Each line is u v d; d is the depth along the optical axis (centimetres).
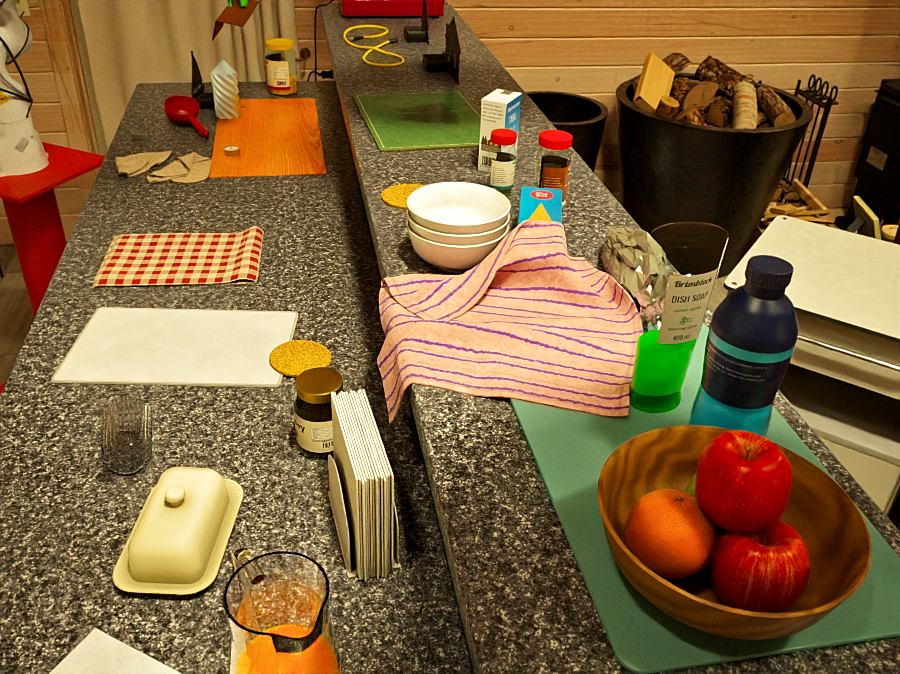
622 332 108.1
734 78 348.0
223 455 116.3
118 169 196.8
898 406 183.2
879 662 68.7
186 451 116.7
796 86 381.1
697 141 311.6
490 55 226.4
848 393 186.6
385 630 92.9
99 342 138.0
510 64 355.4
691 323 88.3
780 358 78.7
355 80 202.0
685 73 370.3
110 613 93.5
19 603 94.2
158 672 87.4
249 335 141.4
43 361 133.4
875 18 374.1
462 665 89.6
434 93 193.9
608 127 379.2
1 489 109.1
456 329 104.5
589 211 142.4
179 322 144.0
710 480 67.1
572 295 114.1
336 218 182.3
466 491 83.8
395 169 155.0
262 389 129.4
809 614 61.9
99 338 139.0
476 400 96.5
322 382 112.2
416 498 110.6
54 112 332.7
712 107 336.4
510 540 78.4
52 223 240.3
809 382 189.7
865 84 391.0
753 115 319.3
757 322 77.3
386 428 122.5
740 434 69.1
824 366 168.6
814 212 361.4
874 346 161.2
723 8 359.4
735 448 68.2
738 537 67.6
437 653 90.7
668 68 349.8
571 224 137.7
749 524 66.6
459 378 99.5
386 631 92.8
